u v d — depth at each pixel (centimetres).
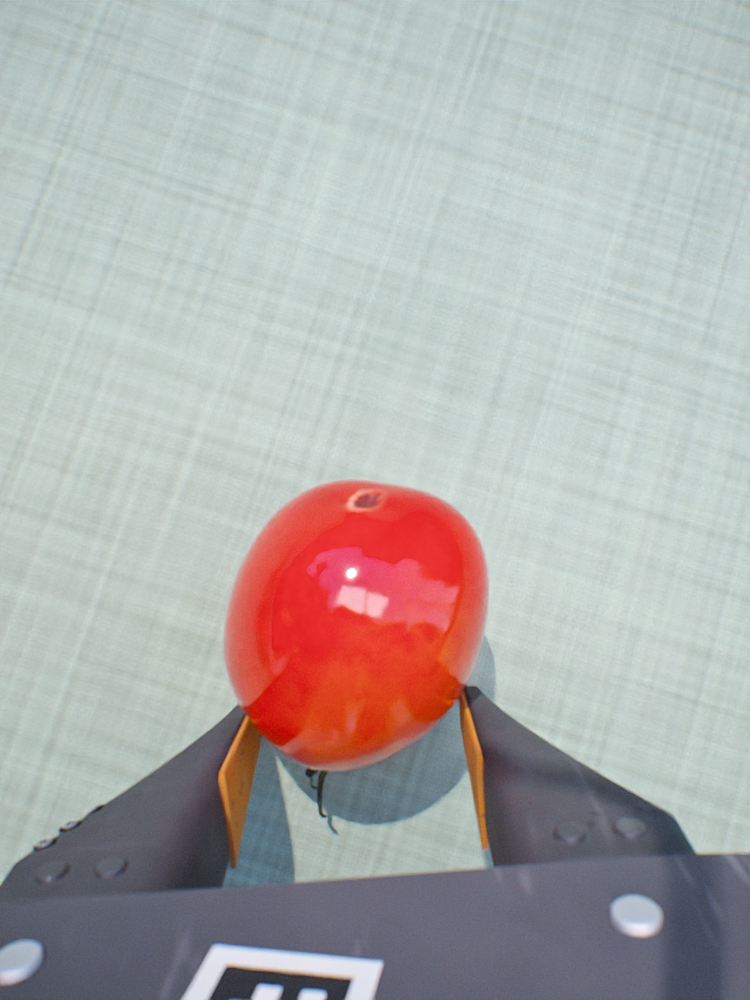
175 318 22.2
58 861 12.6
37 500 21.5
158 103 22.9
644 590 21.9
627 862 10.8
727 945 9.3
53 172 22.5
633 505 22.2
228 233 22.6
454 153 23.1
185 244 22.5
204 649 21.3
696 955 9.2
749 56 23.8
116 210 22.5
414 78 23.3
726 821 21.3
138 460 21.7
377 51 23.3
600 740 21.4
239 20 23.3
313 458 21.9
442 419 22.2
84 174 22.6
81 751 20.8
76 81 22.9
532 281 22.8
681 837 12.4
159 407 21.9
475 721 17.6
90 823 13.9
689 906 9.9
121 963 9.7
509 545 21.9
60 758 20.8
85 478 21.6
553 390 22.4
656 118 23.5
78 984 9.4
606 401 22.5
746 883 10.3
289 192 22.8
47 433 21.7
